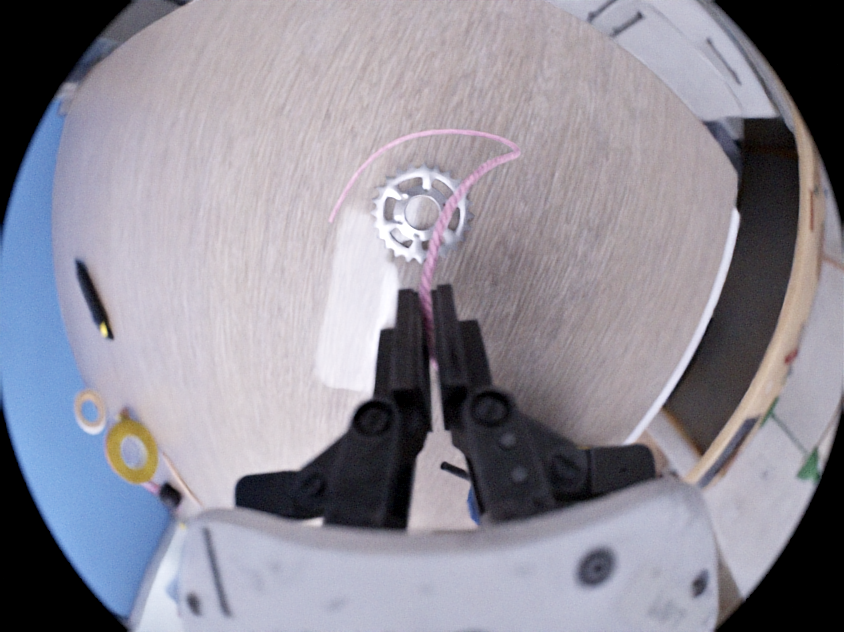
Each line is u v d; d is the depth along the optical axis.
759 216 0.491
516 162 0.164
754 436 0.405
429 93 0.144
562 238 0.185
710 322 0.778
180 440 0.307
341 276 0.198
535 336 0.218
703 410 0.827
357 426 0.057
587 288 0.200
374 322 0.213
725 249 0.173
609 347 0.223
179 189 0.160
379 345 0.080
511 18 0.108
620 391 0.247
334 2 0.099
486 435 0.050
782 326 0.203
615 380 0.240
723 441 0.332
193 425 0.283
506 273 0.197
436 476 0.294
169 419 0.286
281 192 0.171
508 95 0.142
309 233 0.185
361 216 0.181
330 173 0.168
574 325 0.214
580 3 0.240
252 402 0.253
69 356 0.246
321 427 0.262
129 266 0.185
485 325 0.214
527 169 0.166
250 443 0.284
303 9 0.099
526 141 0.157
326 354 0.225
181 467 0.355
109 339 0.215
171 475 0.392
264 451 0.288
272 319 0.212
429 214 0.181
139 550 0.321
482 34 0.119
